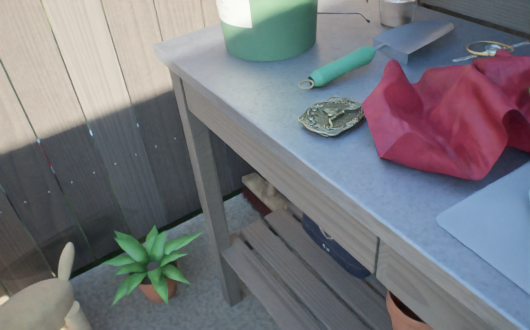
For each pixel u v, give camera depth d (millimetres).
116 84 1313
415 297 525
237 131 783
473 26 848
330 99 665
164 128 1480
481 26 845
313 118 629
